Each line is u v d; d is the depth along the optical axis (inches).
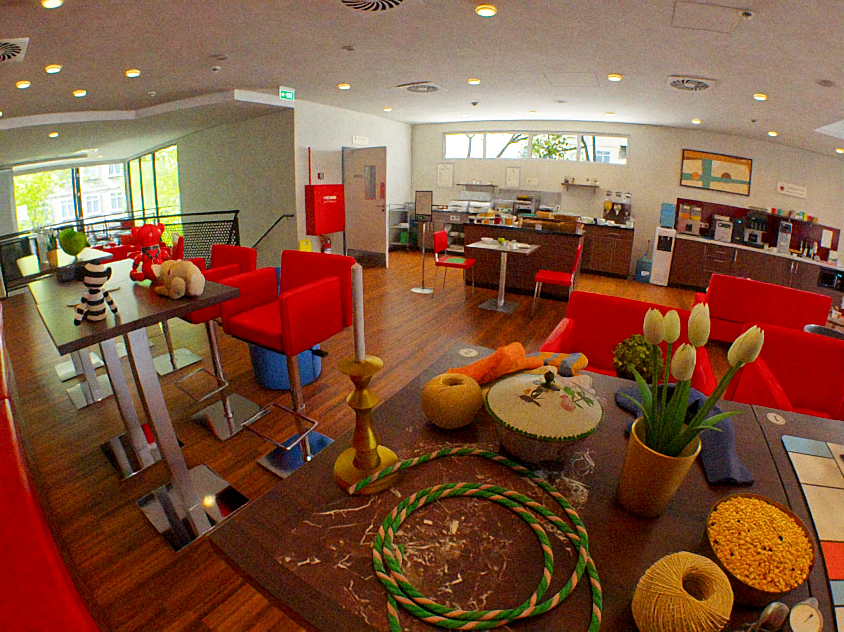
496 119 266.69
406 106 230.91
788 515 10.70
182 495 55.47
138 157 330.20
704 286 205.27
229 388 99.89
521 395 18.20
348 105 224.59
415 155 313.51
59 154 226.45
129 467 63.87
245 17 85.85
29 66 68.43
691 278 208.79
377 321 154.54
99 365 104.55
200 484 63.37
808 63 62.35
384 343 133.64
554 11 84.13
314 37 108.44
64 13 51.05
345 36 109.65
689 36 79.10
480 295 192.39
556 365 25.17
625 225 223.31
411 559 13.10
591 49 108.10
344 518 15.03
